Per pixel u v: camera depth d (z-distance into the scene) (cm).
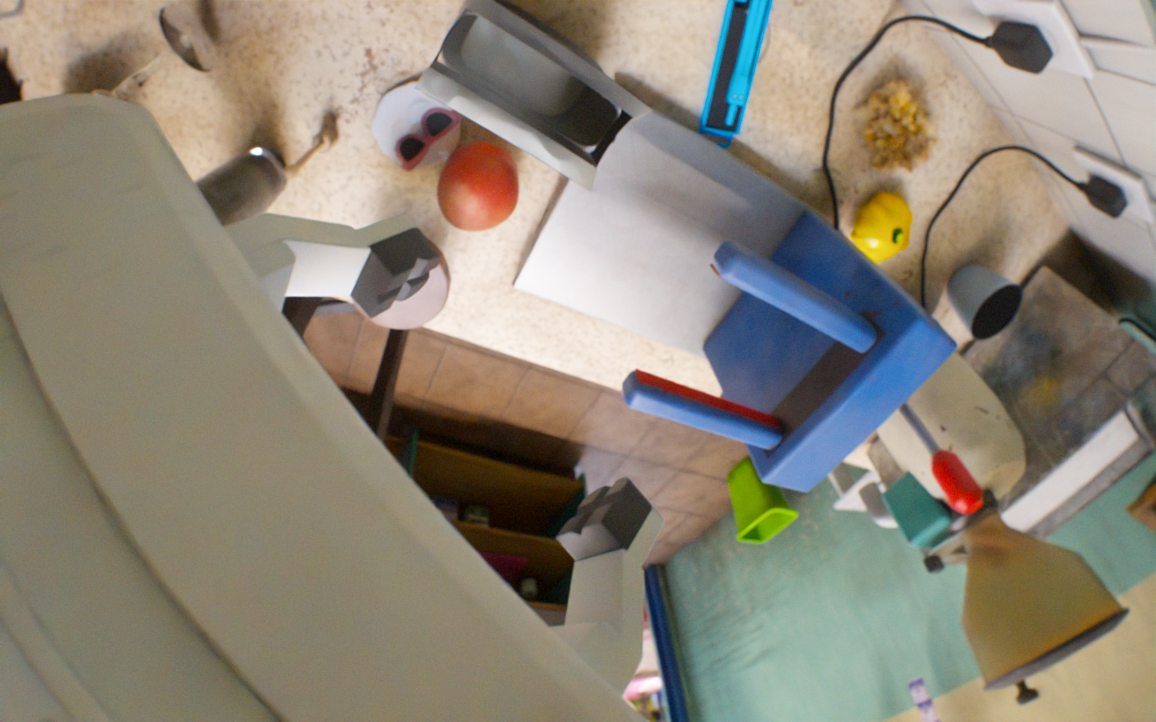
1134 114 22.5
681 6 38.1
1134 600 80.4
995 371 61.6
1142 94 20.2
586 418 195.6
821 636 172.8
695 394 40.8
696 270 53.3
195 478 5.6
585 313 55.9
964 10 29.8
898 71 41.6
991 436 41.3
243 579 5.4
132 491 5.0
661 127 43.0
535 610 151.5
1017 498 53.5
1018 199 51.5
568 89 42.5
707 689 215.5
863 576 166.5
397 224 11.1
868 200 51.4
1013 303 53.6
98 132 6.5
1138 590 80.3
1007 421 42.3
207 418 6.1
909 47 39.9
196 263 6.9
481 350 170.1
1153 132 22.1
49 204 5.6
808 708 163.1
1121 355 44.1
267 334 7.2
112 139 6.7
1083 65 22.2
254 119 40.8
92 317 5.5
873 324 37.1
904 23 38.3
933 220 52.7
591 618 10.1
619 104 28.4
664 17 38.7
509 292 56.3
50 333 5.1
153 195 6.8
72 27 31.2
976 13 28.8
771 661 189.7
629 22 38.9
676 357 64.6
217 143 41.6
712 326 58.4
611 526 10.5
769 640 195.6
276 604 5.5
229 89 38.5
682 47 40.5
